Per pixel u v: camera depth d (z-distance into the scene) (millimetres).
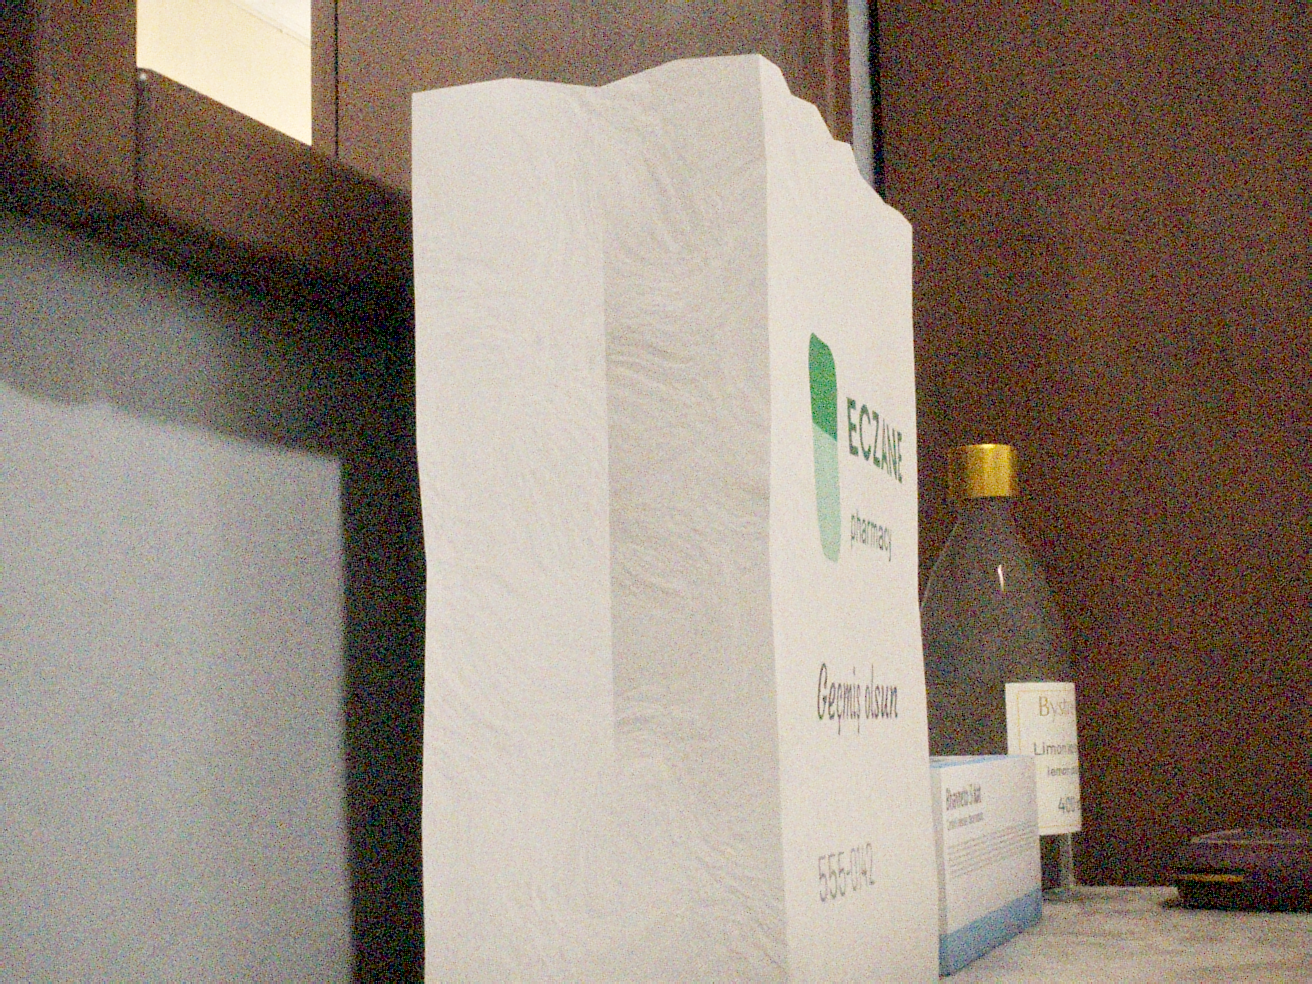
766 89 483
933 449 1062
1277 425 1002
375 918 555
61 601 440
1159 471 1020
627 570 487
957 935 674
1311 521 991
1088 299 1041
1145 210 1035
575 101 503
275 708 515
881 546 585
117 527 460
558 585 489
